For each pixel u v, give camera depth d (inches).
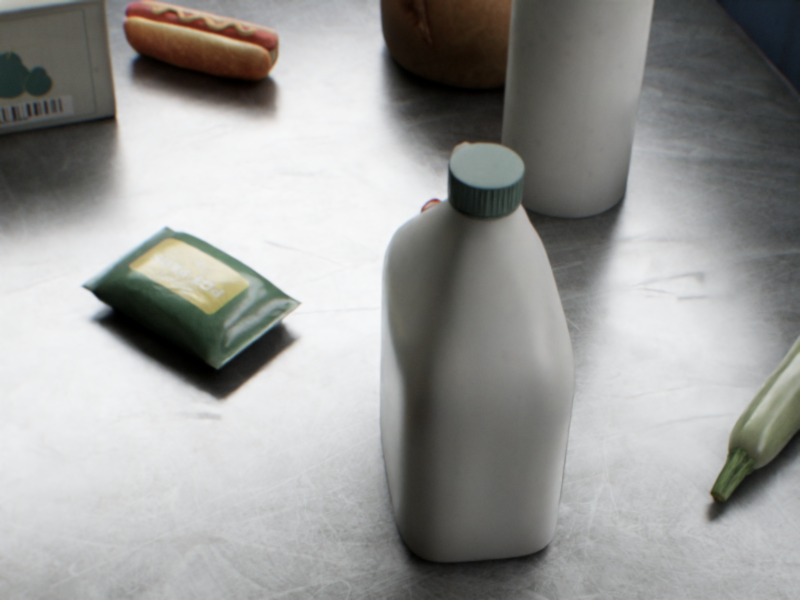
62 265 56.13
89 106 60.59
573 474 51.62
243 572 48.38
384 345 48.16
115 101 60.88
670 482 51.68
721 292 57.39
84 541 48.72
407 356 44.60
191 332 52.65
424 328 44.06
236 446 51.45
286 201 58.94
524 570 49.11
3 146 59.96
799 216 60.29
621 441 52.63
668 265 58.09
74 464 50.56
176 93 62.55
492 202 42.58
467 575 48.85
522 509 47.57
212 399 52.64
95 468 50.52
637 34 54.59
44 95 59.56
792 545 50.39
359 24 66.15
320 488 50.59
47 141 60.28
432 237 44.18
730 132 63.21
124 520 49.31
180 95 62.48
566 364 44.68
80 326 54.33
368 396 53.15
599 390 53.99
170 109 61.90
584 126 56.38
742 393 54.35
